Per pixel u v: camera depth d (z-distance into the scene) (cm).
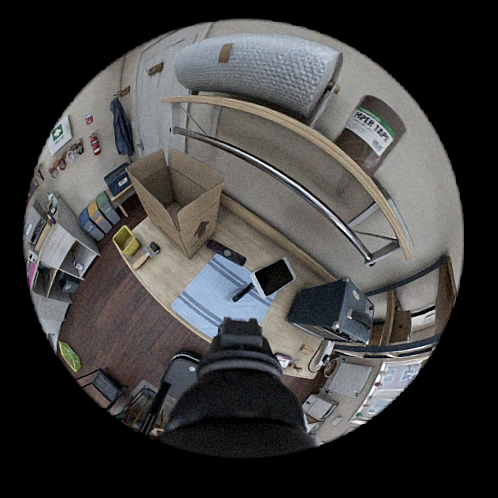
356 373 53.7
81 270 66.3
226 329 8.4
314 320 33.3
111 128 48.6
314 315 35.1
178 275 47.1
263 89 11.9
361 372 48.3
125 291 94.7
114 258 104.3
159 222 40.1
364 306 29.0
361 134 9.2
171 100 15.8
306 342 45.3
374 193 12.4
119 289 92.3
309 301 43.5
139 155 85.5
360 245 22.9
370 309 28.7
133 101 31.2
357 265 47.0
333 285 36.8
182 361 65.1
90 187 69.7
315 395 63.5
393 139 5.3
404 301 29.4
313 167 34.1
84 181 55.9
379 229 30.1
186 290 45.3
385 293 40.9
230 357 5.9
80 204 63.3
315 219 47.7
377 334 49.0
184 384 51.6
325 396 55.9
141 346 72.2
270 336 44.3
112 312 75.5
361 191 28.2
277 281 56.9
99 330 53.3
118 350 54.4
